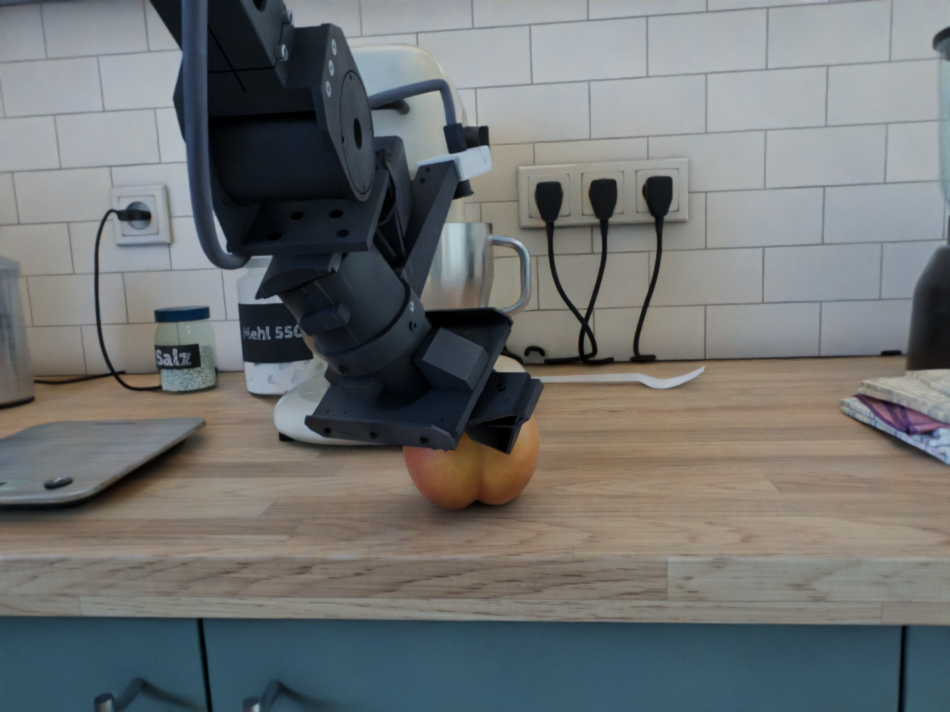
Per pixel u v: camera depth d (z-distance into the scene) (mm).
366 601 421
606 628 443
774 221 962
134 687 470
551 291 1004
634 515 460
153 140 1025
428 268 436
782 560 394
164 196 1029
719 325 990
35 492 499
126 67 1013
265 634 465
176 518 489
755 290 978
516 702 456
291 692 470
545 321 1011
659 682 445
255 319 849
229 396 890
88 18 1008
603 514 464
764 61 933
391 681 462
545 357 1019
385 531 452
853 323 972
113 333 1075
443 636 454
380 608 421
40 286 1075
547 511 473
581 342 963
